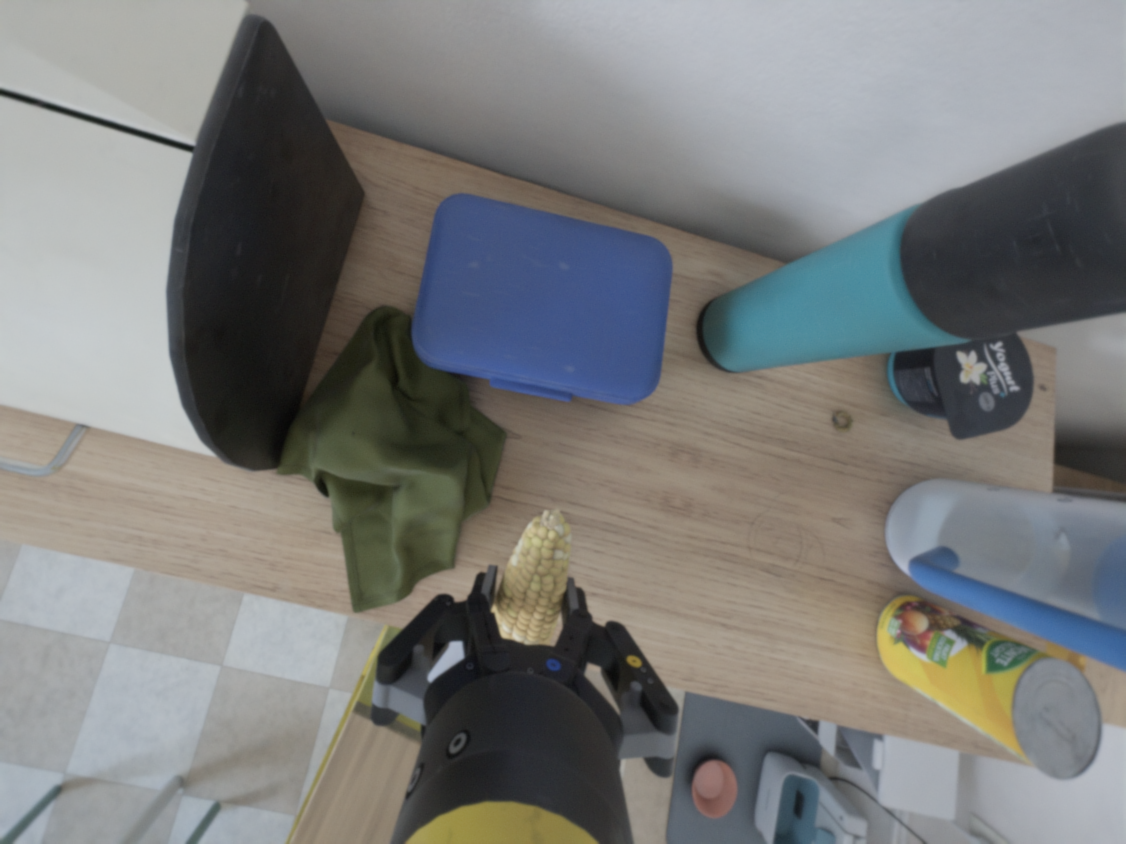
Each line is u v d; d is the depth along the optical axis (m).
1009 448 0.424
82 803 1.014
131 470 0.332
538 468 0.368
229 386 0.247
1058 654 0.700
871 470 0.404
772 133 0.302
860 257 0.227
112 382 0.223
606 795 0.113
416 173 0.389
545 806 0.100
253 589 0.331
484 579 0.255
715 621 0.369
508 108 0.347
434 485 0.330
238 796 1.052
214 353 0.227
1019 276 0.164
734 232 0.439
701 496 0.382
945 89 0.241
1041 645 0.402
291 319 0.301
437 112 0.375
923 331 0.209
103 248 0.194
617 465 0.376
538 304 0.310
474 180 0.395
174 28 0.198
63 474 0.326
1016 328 0.183
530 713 0.125
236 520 0.336
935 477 0.411
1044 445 0.429
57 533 0.321
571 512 0.367
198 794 1.043
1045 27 0.200
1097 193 0.143
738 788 1.186
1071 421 0.742
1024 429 0.429
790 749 1.216
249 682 1.085
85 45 0.192
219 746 1.061
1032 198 0.158
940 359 0.359
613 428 0.380
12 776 1.005
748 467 0.390
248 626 1.101
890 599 0.390
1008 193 0.166
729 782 1.165
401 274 0.376
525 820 0.096
